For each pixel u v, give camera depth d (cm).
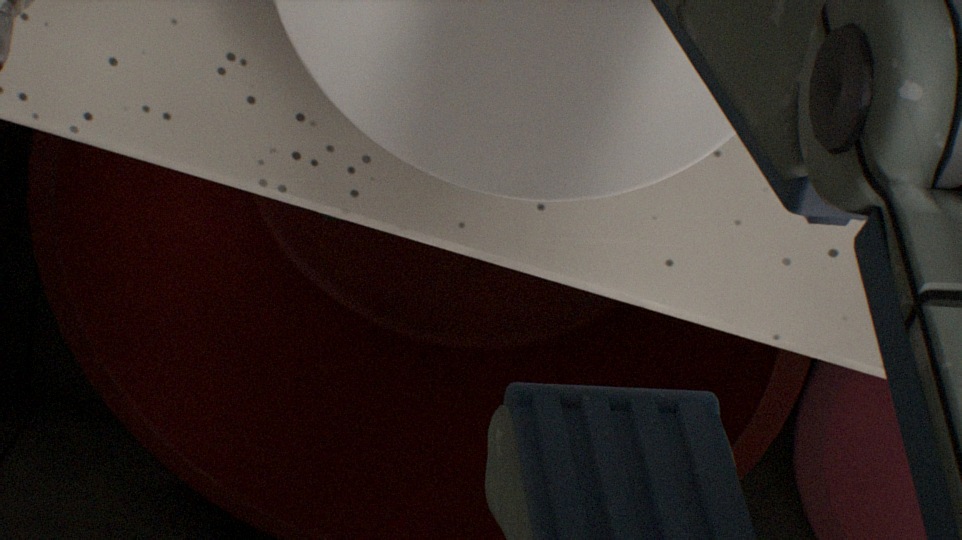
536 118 21.1
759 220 26.1
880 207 10.5
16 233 126.8
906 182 10.3
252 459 116.8
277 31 26.0
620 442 17.7
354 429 119.9
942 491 9.6
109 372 112.1
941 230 10.2
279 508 116.0
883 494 116.8
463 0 20.5
